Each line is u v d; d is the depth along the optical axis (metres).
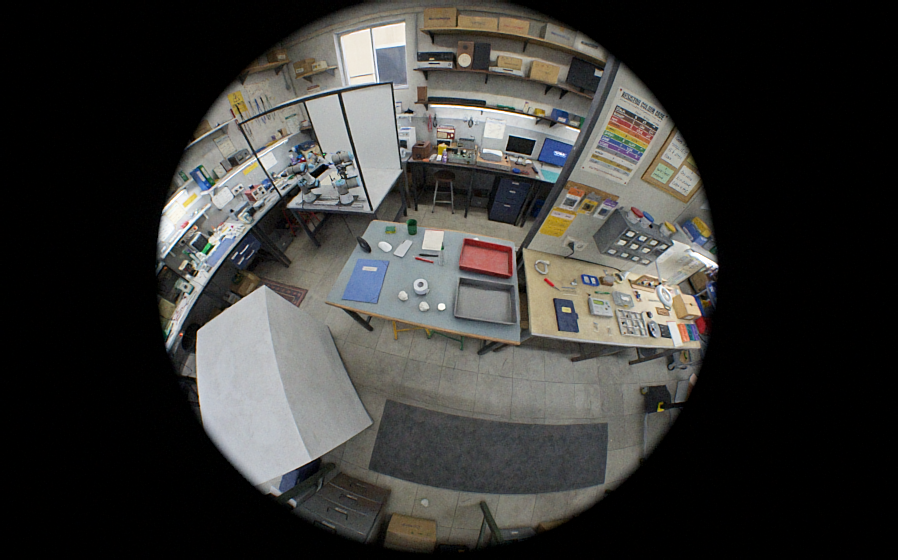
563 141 1.889
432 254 1.192
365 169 2.056
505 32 0.956
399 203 2.813
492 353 1.536
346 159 1.319
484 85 1.606
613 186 0.688
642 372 1.303
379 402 1.292
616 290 1.010
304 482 0.639
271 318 0.773
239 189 1.554
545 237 1.089
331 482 0.766
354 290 1.033
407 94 1.830
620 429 1.031
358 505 0.634
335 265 2.081
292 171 1.233
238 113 1.183
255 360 0.620
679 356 1.193
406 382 1.393
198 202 1.119
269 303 0.822
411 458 1.056
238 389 0.532
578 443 1.037
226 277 1.626
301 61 1.295
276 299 0.916
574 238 1.004
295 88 1.727
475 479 0.961
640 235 0.733
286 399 0.551
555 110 1.541
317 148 2.319
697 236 0.523
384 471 0.986
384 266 1.138
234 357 0.610
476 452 1.082
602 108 0.449
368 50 3.141
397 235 1.314
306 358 0.891
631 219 0.691
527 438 1.119
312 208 1.622
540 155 2.012
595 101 0.453
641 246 0.745
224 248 1.232
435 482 0.952
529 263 1.130
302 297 1.813
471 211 2.710
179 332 0.764
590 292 1.003
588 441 1.032
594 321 0.890
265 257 1.953
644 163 0.534
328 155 1.971
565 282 1.046
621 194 0.702
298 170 1.241
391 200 2.865
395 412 1.252
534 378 1.397
